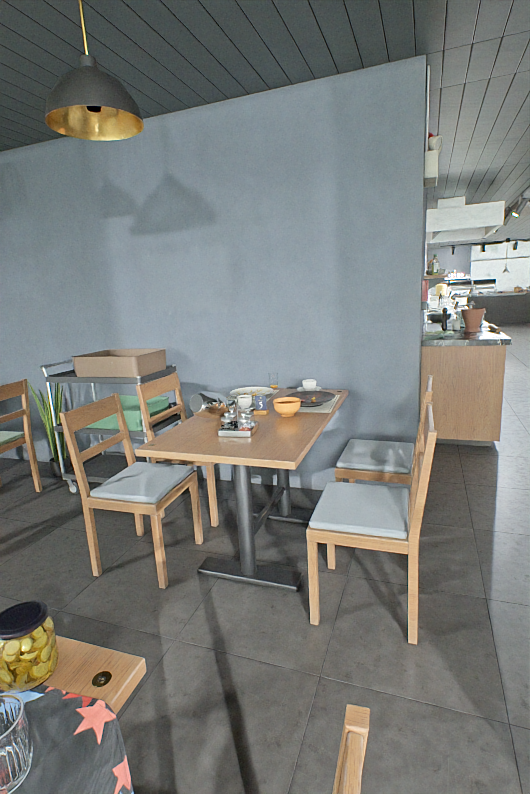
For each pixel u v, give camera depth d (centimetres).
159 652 173.6
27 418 316.8
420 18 196.3
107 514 288.7
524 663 158.8
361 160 249.2
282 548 238.8
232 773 128.2
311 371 288.1
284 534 252.4
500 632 173.4
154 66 223.4
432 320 486.0
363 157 248.5
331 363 282.2
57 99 144.7
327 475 301.3
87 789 62.1
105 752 65.6
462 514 262.5
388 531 164.4
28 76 225.8
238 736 138.8
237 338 300.8
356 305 268.5
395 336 264.9
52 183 323.1
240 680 158.8
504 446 364.4
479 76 255.8
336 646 171.4
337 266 267.1
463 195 611.8
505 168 474.7
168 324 316.9
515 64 244.0
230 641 177.0
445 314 425.5
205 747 136.0
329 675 158.7
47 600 208.1
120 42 200.9
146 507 203.2
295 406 216.1
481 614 183.3
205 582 214.3
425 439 164.6
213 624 186.6
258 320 292.6
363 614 187.2
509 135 365.3
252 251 283.1
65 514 292.2
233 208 280.9
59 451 313.8
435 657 163.6
